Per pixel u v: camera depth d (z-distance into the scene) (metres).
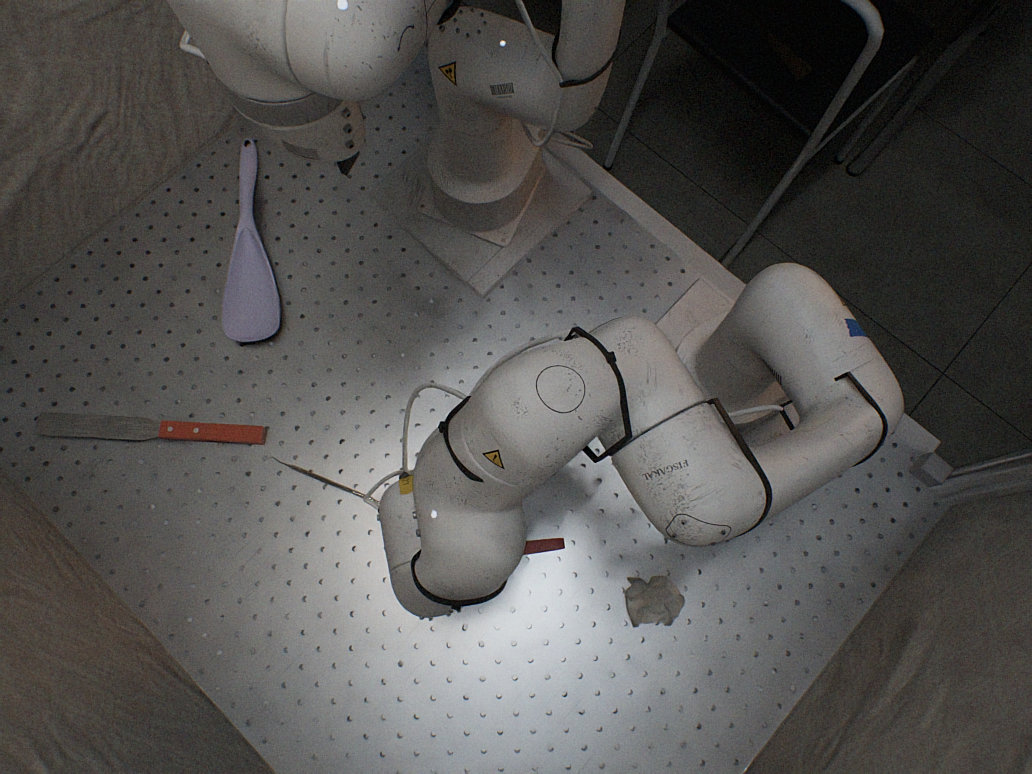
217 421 0.857
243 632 0.795
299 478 0.841
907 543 0.834
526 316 0.900
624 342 0.483
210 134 0.943
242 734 0.768
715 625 0.806
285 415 0.861
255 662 0.787
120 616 0.767
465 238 0.910
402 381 0.877
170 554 0.816
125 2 0.737
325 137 0.437
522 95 0.661
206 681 0.781
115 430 0.844
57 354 0.876
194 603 0.802
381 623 0.800
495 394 0.446
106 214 0.905
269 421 0.859
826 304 0.589
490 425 0.447
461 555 0.517
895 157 1.951
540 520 0.833
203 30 0.348
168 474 0.840
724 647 0.800
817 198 1.914
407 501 0.611
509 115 0.694
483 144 0.768
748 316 0.621
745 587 0.829
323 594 0.807
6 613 0.607
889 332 1.819
